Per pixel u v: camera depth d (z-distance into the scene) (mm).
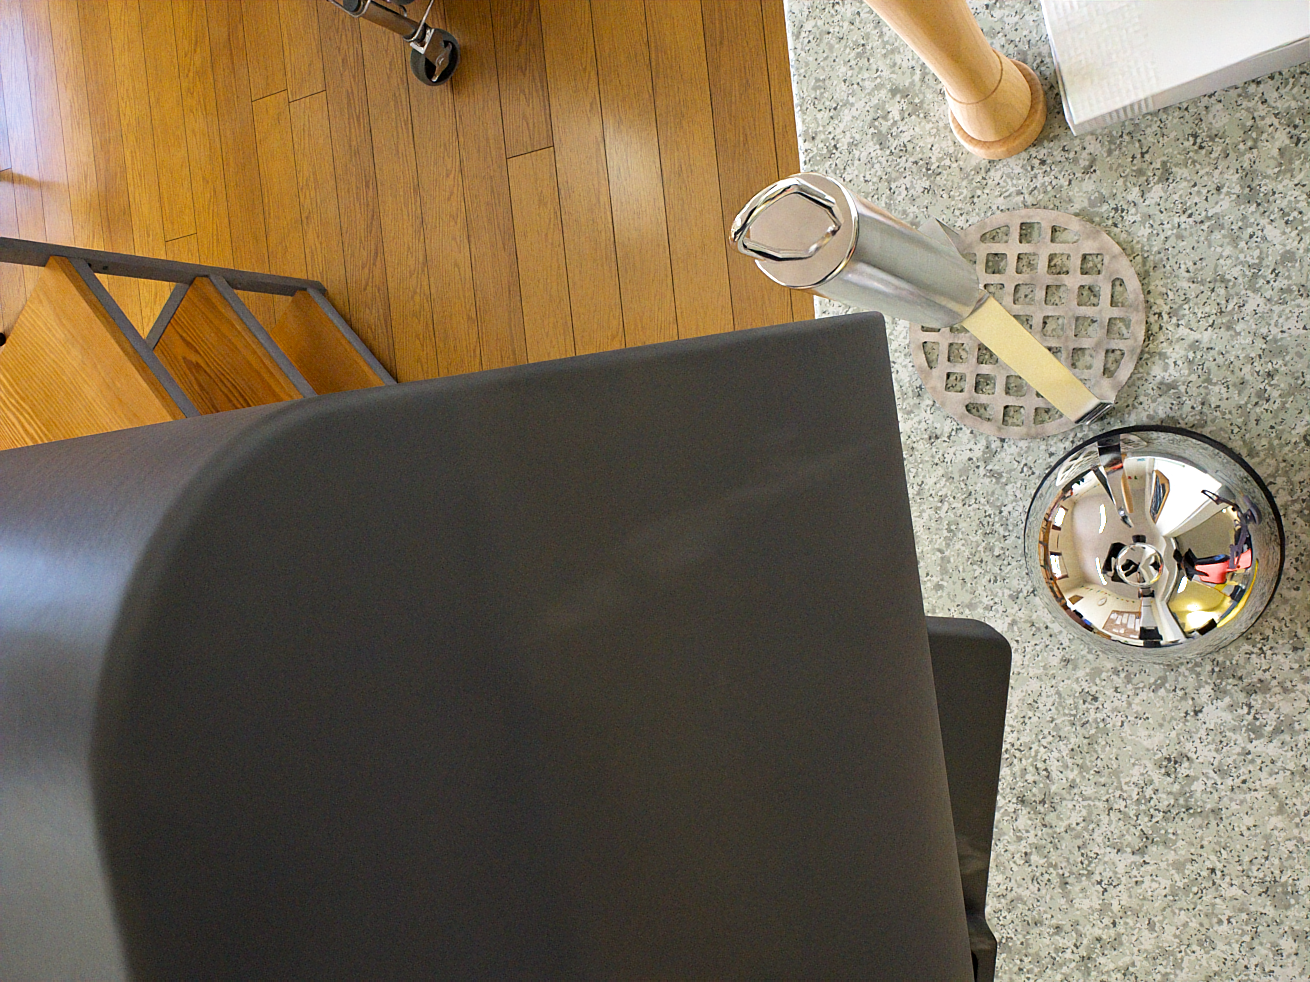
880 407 60
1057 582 365
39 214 2088
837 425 55
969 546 418
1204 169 373
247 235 1833
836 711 54
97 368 1306
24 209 2109
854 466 56
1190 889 389
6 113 2116
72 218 2043
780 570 51
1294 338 363
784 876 51
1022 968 418
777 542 51
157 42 1906
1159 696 390
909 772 59
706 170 1434
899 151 421
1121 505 348
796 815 52
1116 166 385
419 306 1671
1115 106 359
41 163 2076
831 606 54
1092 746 401
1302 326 362
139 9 1922
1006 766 416
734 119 1411
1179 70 349
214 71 1845
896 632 59
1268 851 376
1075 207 392
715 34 1416
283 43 1768
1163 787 391
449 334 1648
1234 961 384
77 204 2034
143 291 1963
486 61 1586
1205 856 386
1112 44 358
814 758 53
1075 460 372
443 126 1629
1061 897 410
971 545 417
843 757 54
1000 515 411
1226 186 370
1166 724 389
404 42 1653
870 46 423
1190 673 384
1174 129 376
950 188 413
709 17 1419
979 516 415
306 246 1772
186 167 1892
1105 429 392
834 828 53
